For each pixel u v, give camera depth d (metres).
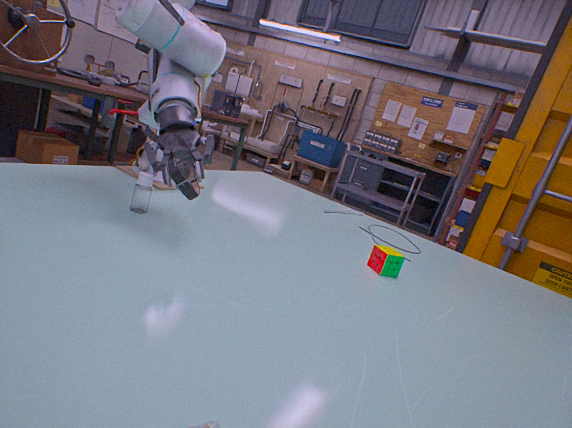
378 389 0.517
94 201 0.848
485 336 0.794
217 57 0.858
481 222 2.001
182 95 0.819
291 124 7.206
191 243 0.789
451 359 0.657
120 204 0.878
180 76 0.854
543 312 1.073
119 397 0.380
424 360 0.626
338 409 0.457
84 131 3.771
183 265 0.686
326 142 6.405
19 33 1.932
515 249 1.859
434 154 6.152
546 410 0.597
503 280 1.277
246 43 7.595
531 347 0.813
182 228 0.853
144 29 0.767
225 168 5.997
